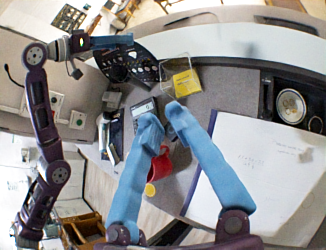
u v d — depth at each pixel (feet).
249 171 0.904
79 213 6.180
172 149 1.361
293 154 0.700
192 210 1.095
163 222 4.571
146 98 1.677
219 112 1.140
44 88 0.668
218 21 1.273
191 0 5.811
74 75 0.873
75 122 1.699
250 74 1.028
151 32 1.916
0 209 2.514
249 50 0.875
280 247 0.483
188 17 1.522
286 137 0.764
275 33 0.542
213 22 1.312
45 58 0.587
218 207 0.974
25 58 0.455
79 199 7.631
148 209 5.073
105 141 1.926
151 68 1.423
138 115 1.614
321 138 0.535
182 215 1.121
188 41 1.072
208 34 0.891
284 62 0.758
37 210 0.645
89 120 1.989
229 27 0.723
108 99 1.848
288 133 0.757
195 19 1.473
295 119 0.829
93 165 7.858
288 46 0.568
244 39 0.777
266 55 0.819
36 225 0.583
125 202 0.285
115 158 1.778
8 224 2.206
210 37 0.921
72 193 7.283
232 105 1.100
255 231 0.710
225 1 4.521
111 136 1.905
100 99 2.088
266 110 0.776
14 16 2.248
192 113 1.308
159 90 1.585
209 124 1.168
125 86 1.967
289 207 0.598
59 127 1.570
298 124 0.825
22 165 5.238
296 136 0.707
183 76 1.375
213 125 1.149
